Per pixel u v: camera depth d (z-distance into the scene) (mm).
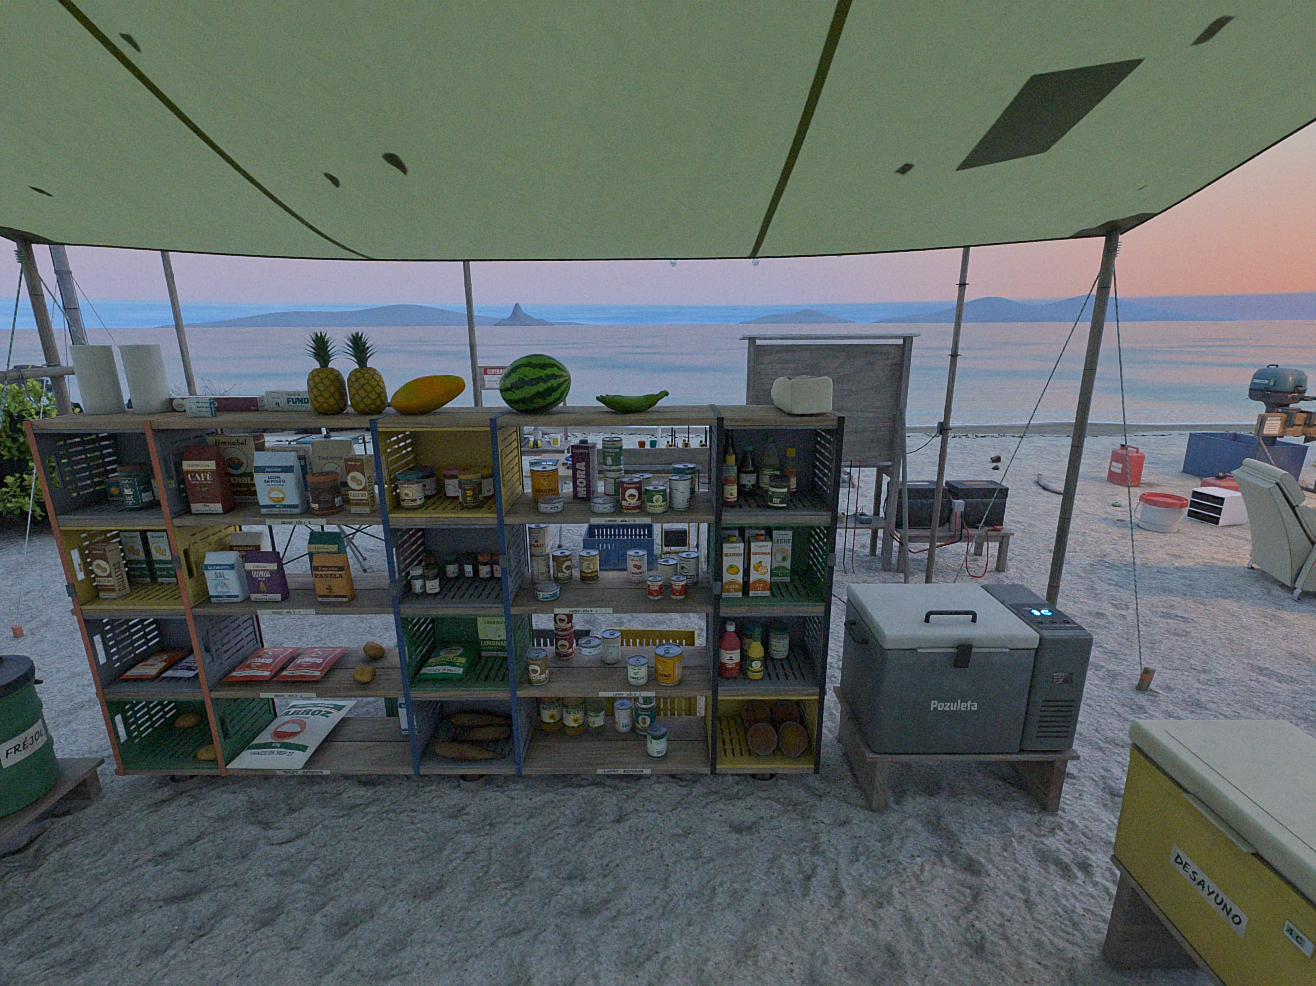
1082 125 1545
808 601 2141
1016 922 1815
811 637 2360
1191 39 1279
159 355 2153
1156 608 3789
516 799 2298
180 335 3612
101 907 1881
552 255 2273
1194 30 1255
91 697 2949
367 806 2269
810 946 1749
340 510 2118
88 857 2059
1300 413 6135
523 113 1391
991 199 1926
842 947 1746
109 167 1671
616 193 1688
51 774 2195
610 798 2300
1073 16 1191
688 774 2420
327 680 2296
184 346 3633
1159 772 1512
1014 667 2071
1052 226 2316
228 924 1825
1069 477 2675
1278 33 1285
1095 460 7823
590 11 1141
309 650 2434
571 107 1364
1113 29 1230
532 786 2362
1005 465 7584
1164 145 1669
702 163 1564
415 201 1742
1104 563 4498
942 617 2164
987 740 2144
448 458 2311
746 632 2377
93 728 2721
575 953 1734
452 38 1209
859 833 2135
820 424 1970
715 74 1274
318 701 2650
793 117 1410
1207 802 1380
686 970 1686
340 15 1165
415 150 1522
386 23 1181
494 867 2011
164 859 2049
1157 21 1222
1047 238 2455
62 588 4185
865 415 4136
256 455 2067
